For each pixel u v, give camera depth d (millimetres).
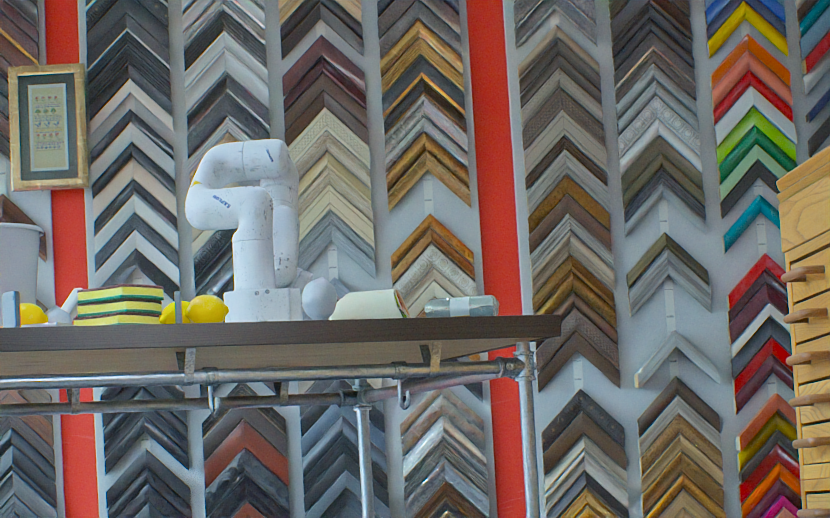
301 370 4244
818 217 3597
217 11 6118
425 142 6118
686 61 6199
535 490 4387
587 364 6112
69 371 4611
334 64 6126
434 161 6116
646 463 6072
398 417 6063
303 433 6025
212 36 6111
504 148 6168
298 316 4468
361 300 4350
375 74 6153
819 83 6235
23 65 6069
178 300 4192
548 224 6126
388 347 4443
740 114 6182
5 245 4491
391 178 6101
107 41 6091
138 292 4146
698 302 6150
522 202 6144
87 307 4175
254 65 6116
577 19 6187
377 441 6036
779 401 6085
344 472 5987
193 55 6101
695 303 6149
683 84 6192
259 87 6106
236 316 4449
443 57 6153
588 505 6053
